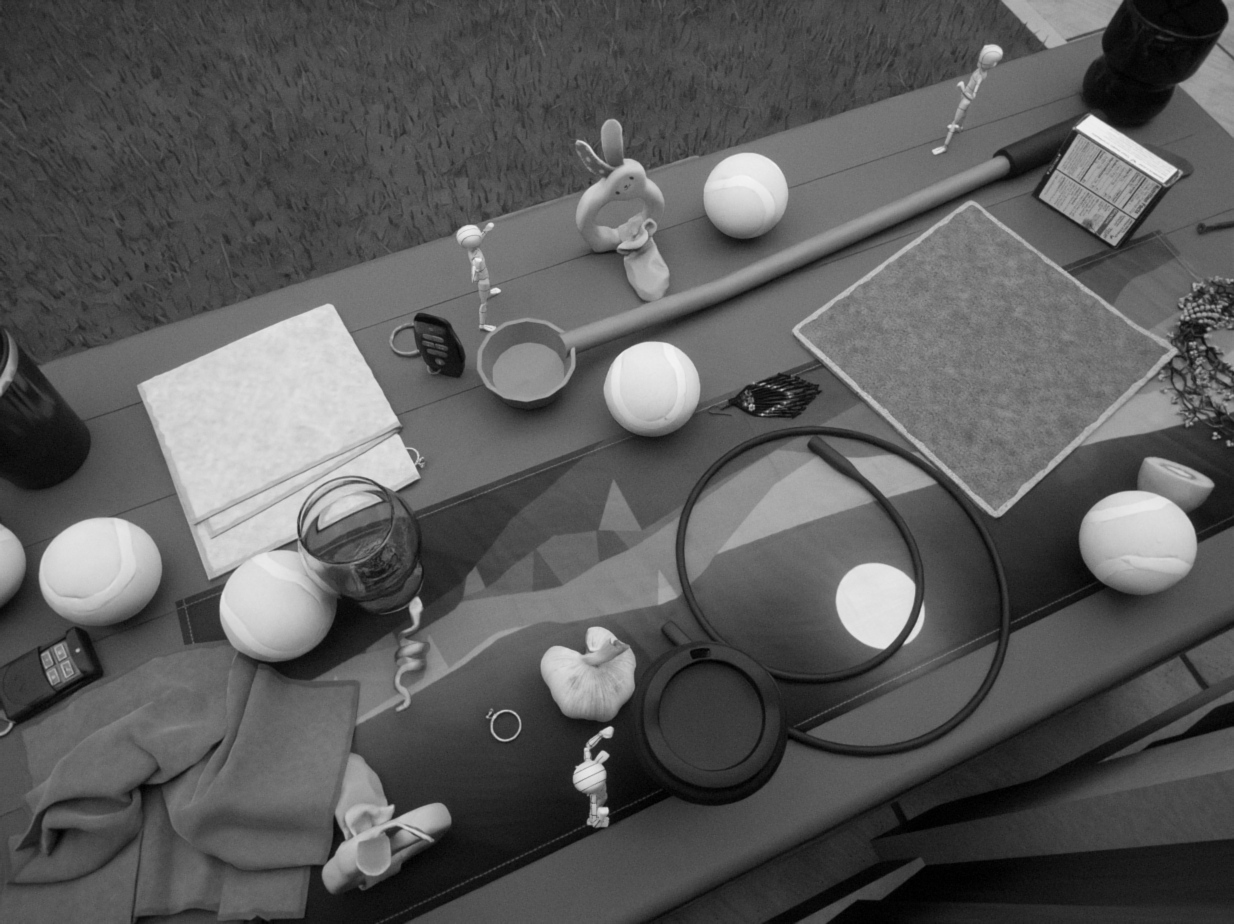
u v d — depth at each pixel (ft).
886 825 3.450
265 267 4.662
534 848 1.656
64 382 2.112
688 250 2.345
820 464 2.050
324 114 5.204
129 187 4.905
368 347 2.178
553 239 2.352
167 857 1.620
